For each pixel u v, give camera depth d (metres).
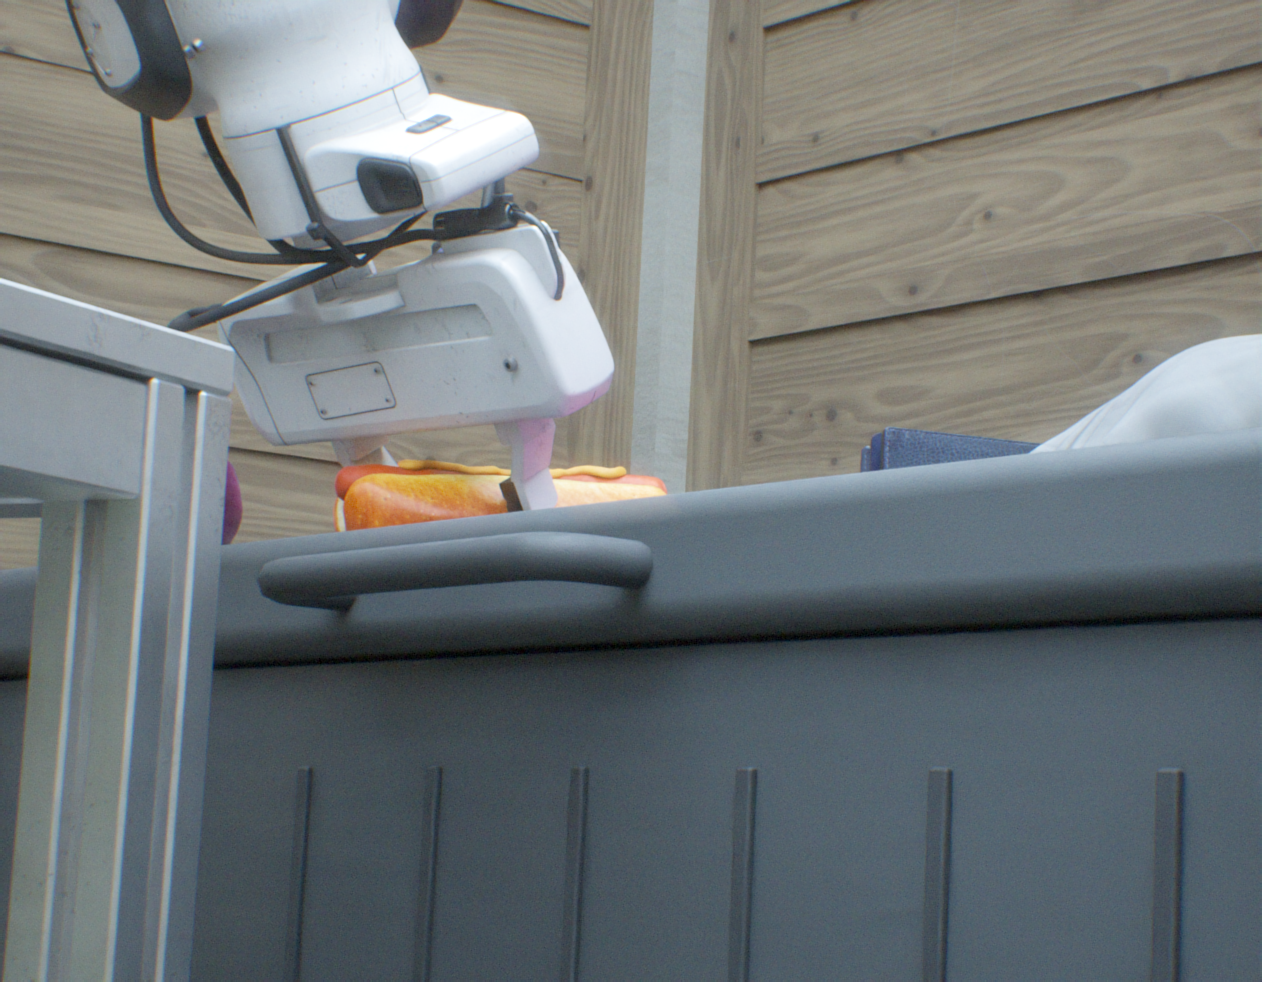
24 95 1.769
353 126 1.262
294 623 1.162
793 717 0.945
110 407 0.908
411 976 1.097
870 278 1.892
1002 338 1.792
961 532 0.872
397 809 1.117
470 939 1.070
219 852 1.216
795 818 0.939
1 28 1.763
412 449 1.909
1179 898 0.810
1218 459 0.799
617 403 1.992
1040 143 1.785
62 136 1.782
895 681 0.910
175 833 0.929
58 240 1.773
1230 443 0.798
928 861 0.885
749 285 1.981
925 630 0.918
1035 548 0.848
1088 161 1.752
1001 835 0.866
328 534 1.162
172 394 0.931
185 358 0.937
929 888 0.883
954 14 1.860
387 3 1.288
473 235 1.272
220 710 1.229
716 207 1.997
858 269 1.902
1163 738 0.822
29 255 1.765
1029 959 0.852
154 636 0.921
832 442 1.903
